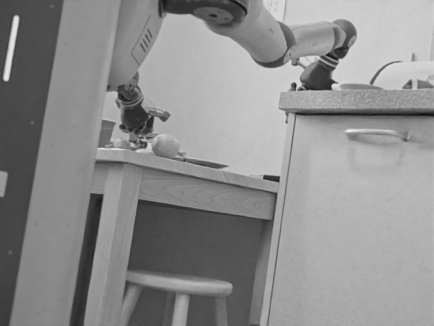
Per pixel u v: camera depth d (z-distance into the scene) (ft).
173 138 6.687
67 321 3.576
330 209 5.447
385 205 5.166
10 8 3.488
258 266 7.796
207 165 7.333
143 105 6.326
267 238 7.781
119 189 6.301
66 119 3.444
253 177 7.360
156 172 6.653
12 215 3.392
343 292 5.264
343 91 5.381
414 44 7.480
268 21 4.837
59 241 3.412
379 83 6.451
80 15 3.491
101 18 3.534
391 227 5.109
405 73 6.382
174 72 9.648
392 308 5.005
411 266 4.968
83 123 3.481
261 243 7.821
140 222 9.590
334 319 5.274
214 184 7.166
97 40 3.522
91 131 3.538
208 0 4.149
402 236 5.046
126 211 6.347
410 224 5.023
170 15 9.879
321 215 5.488
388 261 5.081
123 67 4.072
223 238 8.656
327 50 6.070
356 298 5.191
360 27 7.927
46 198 3.406
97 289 6.270
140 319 9.301
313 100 5.538
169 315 7.562
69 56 3.470
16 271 3.367
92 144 3.587
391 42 7.654
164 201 6.730
